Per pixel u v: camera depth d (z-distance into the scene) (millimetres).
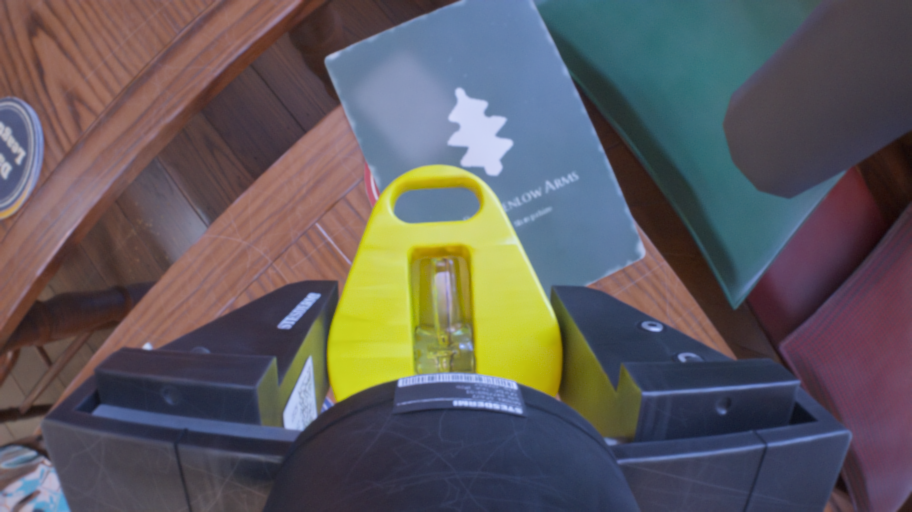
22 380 1052
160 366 92
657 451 85
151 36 359
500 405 70
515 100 377
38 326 563
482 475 55
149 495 81
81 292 703
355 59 369
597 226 384
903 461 596
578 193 382
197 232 1082
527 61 377
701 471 84
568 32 573
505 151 378
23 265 355
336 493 55
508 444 62
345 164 373
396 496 52
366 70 369
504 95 377
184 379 89
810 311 700
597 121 816
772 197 568
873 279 615
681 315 393
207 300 368
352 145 373
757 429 96
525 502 51
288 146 1091
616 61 564
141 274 1074
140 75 359
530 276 154
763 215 575
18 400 1051
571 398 143
